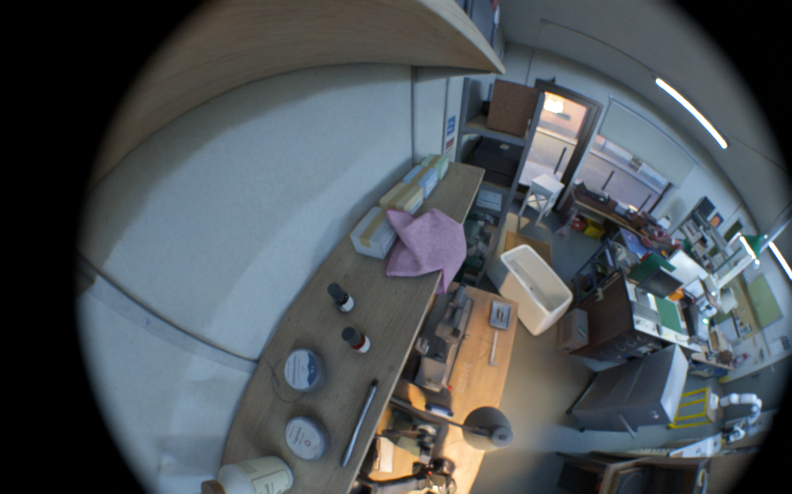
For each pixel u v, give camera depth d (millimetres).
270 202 211
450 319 1167
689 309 987
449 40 93
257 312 236
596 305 1612
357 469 172
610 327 1301
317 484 143
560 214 3159
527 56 1414
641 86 787
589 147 2119
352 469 169
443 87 569
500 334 1129
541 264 2028
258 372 223
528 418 1443
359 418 211
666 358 772
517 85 690
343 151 312
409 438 529
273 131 162
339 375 247
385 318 305
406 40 94
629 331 1085
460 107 859
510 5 446
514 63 1570
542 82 1655
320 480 148
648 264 1053
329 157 286
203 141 79
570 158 2422
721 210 1084
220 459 108
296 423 175
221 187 128
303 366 223
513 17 623
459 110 865
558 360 1772
